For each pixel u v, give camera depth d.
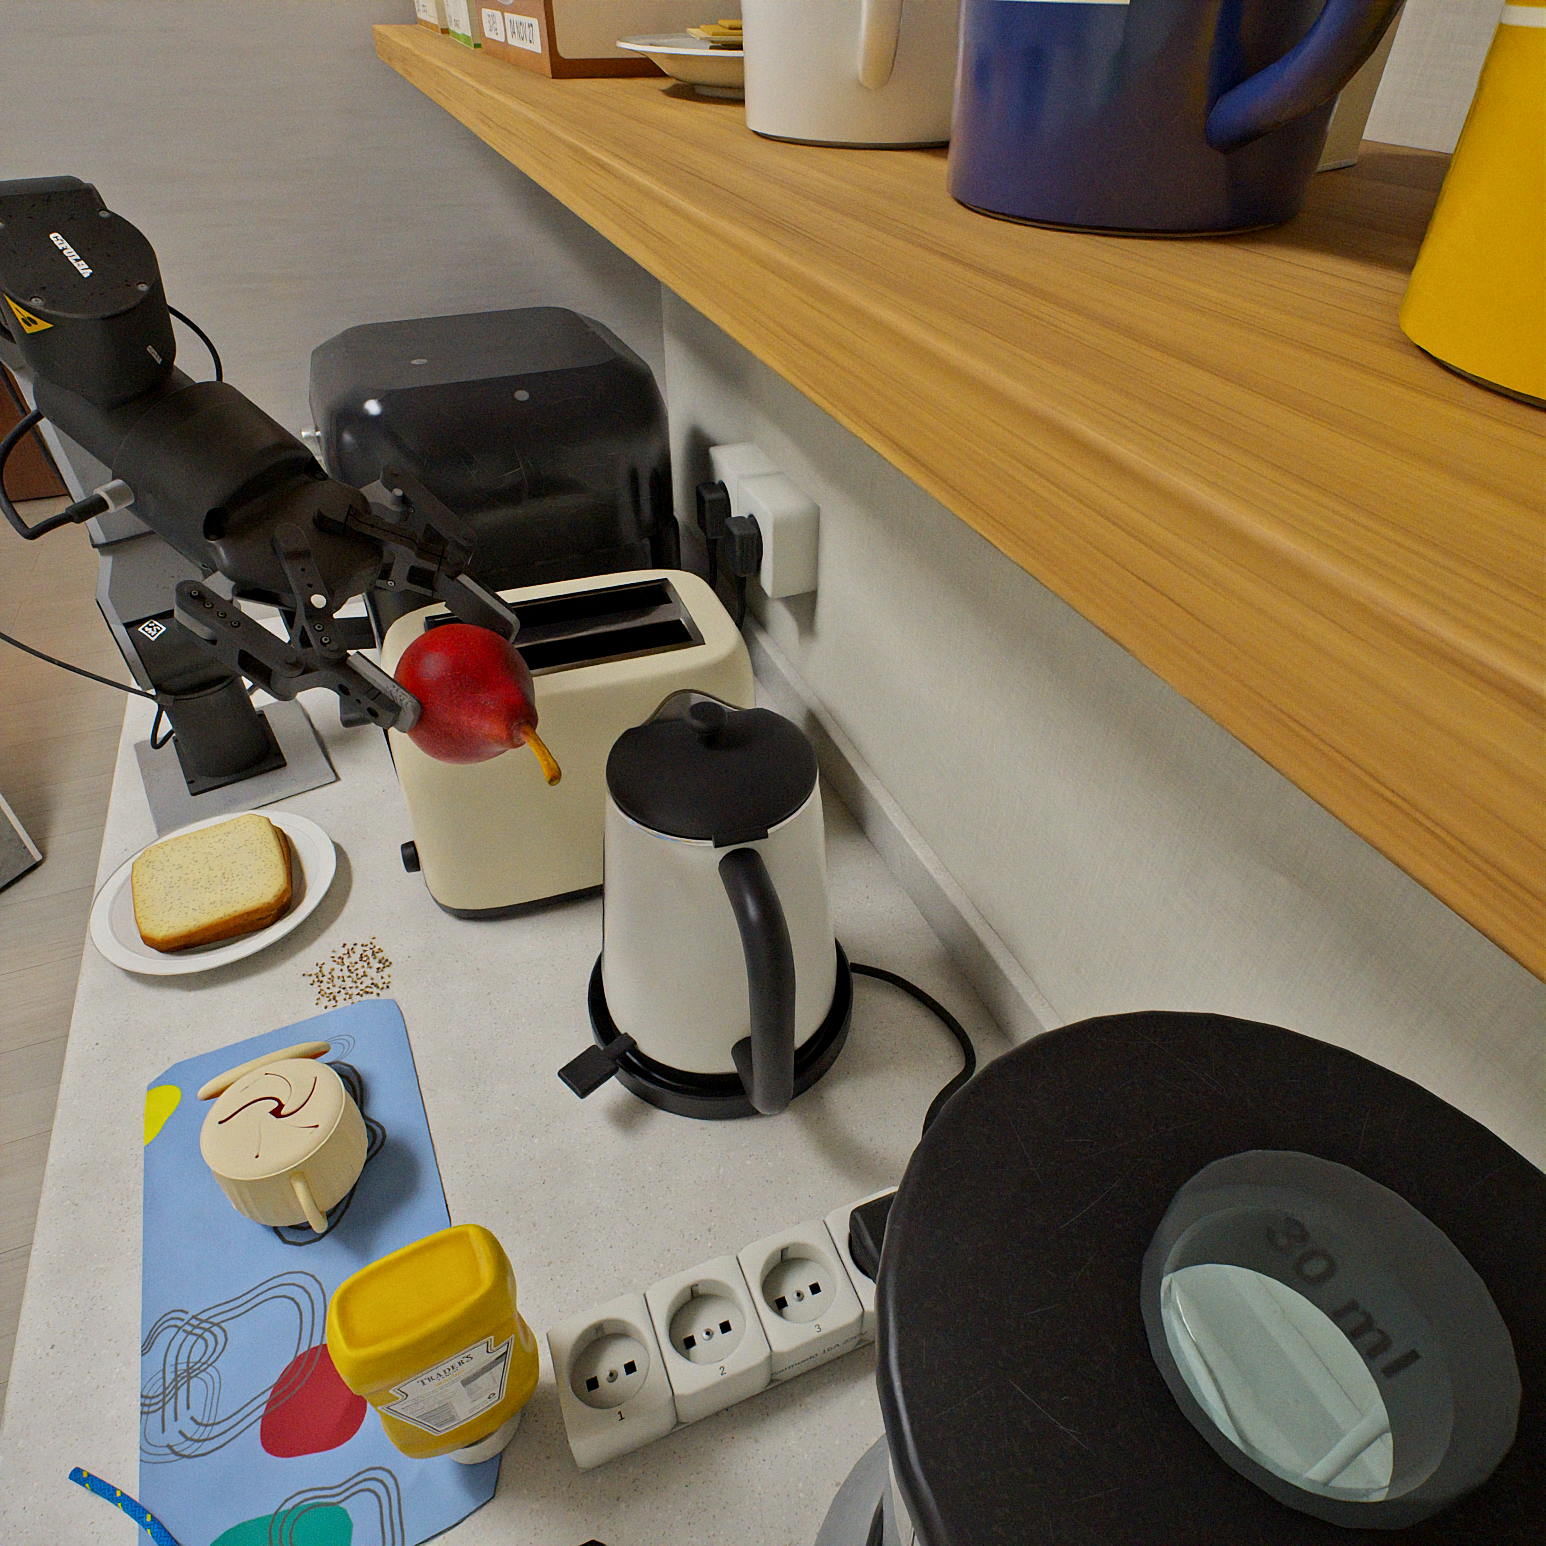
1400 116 0.301
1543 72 0.107
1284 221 0.205
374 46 0.830
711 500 0.849
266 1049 0.648
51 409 0.434
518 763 0.658
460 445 0.749
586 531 0.829
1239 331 0.141
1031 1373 0.170
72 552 3.019
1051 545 0.122
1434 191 0.236
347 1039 0.655
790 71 0.273
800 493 0.801
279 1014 0.672
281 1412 0.486
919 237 0.188
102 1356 0.507
